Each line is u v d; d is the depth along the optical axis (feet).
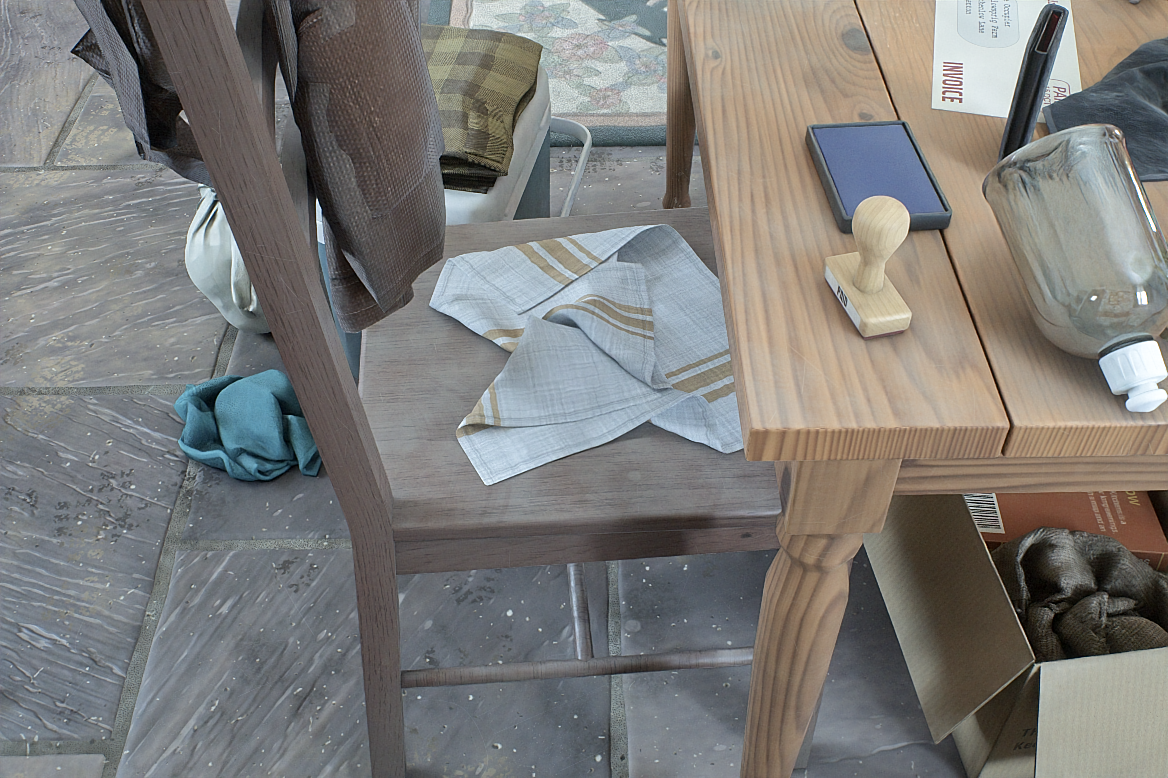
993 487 2.513
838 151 2.647
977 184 2.624
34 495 5.200
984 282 2.387
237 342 5.891
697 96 2.895
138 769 4.286
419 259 3.166
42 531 5.062
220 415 5.352
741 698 4.494
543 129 5.602
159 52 2.501
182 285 6.203
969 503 4.579
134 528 5.077
